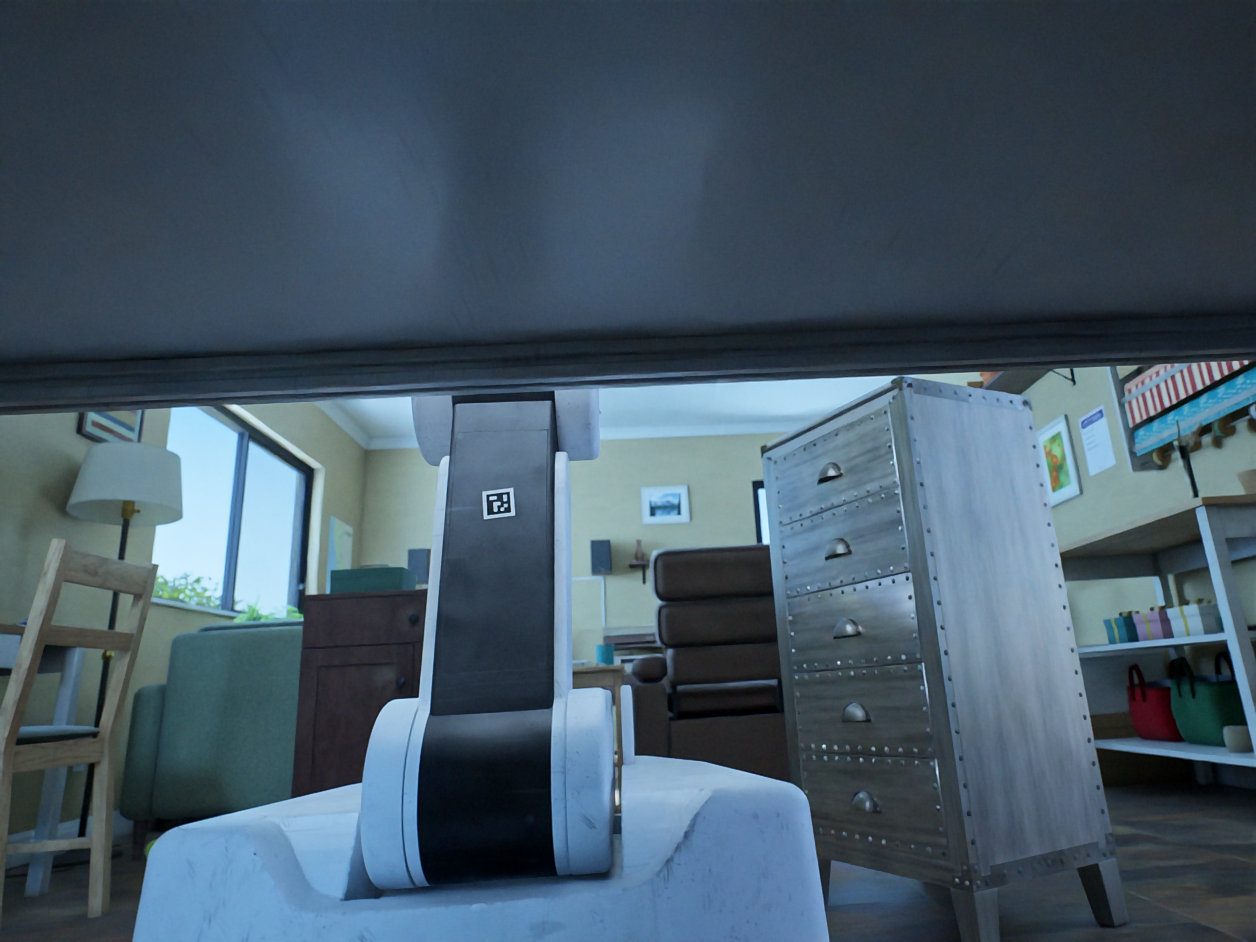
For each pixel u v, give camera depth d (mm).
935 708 1443
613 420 6953
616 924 591
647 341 653
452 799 652
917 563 1513
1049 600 1622
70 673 2543
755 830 653
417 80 370
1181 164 469
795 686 1807
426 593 2726
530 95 384
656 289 578
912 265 566
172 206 449
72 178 421
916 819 1459
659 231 505
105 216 454
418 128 401
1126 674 3256
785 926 639
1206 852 1988
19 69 351
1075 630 4026
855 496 1681
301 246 496
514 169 437
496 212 475
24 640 1894
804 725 1767
